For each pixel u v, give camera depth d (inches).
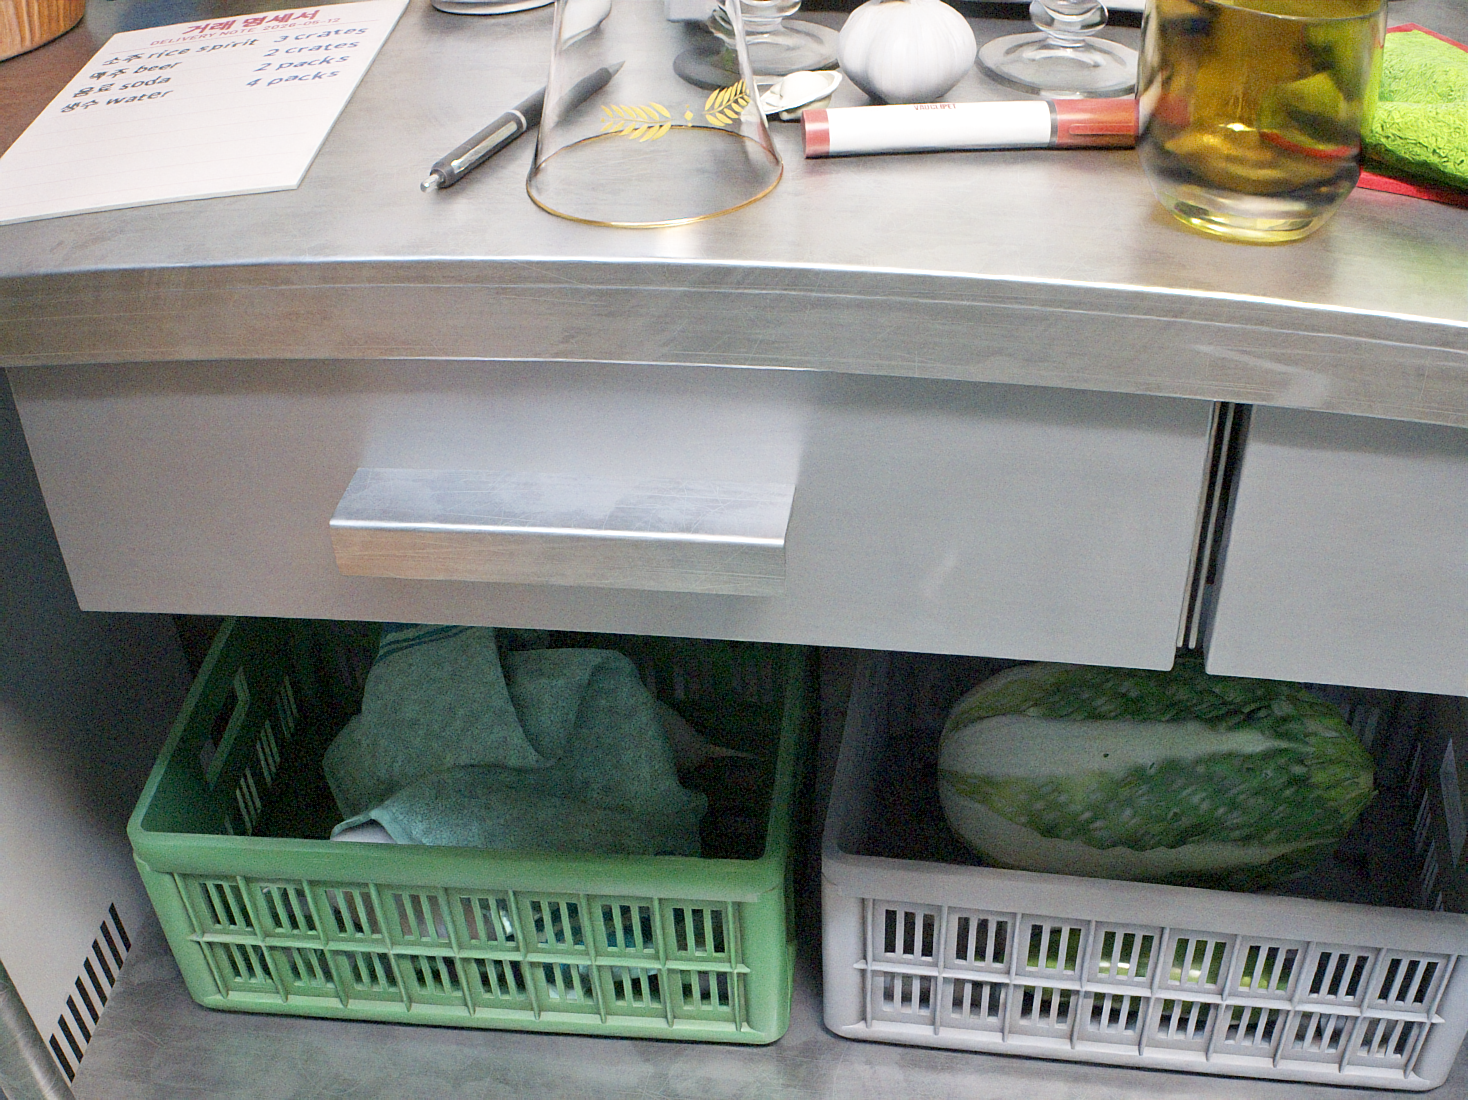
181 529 24.25
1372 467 22.31
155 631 49.46
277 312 20.98
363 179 22.04
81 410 22.69
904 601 24.57
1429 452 22.05
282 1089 41.41
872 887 38.61
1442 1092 42.65
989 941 39.96
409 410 22.61
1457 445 21.93
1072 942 42.53
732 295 20.62
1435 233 21.85
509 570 22.88
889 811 48.14
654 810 44.81
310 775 48.39
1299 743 42.67
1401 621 24.15
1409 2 29.28
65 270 20.50
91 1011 46.88
